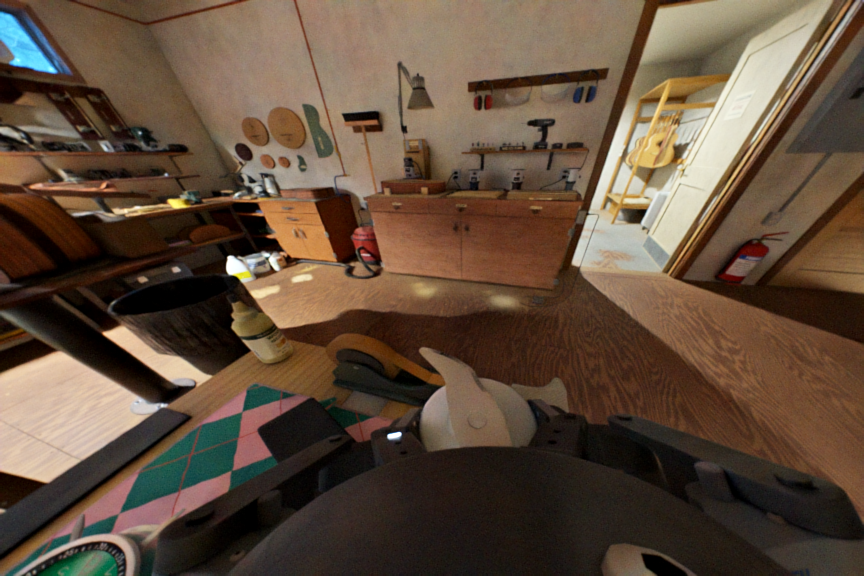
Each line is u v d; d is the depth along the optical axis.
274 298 2.078
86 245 0.856
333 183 2.572
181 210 2.071
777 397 1.148
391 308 1.902
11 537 0.248
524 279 2.002
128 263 0.917
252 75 2.123
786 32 1.521
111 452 0.319
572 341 1.521
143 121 2.176
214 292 1.399
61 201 1.882
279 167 2.626
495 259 1.957
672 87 3.177
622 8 1.383
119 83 2.021
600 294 2.017
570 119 1.742
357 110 2.075
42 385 1.308
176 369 1.388
